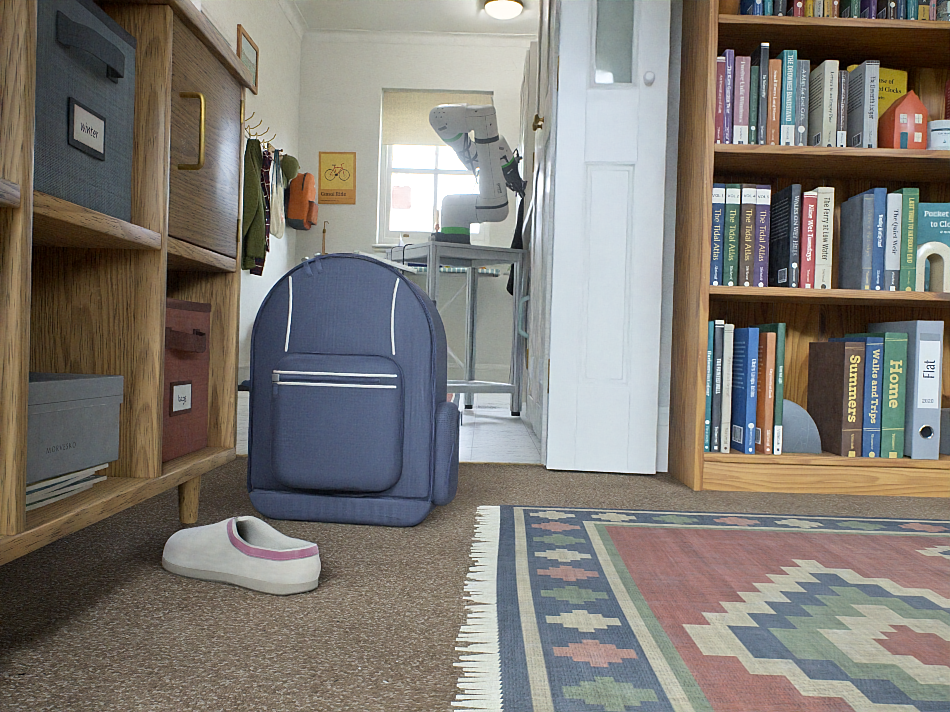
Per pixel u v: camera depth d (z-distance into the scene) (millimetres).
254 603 1079
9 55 845
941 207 2220
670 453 2327
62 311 1218
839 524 1673
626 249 2279
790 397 2349
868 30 2077
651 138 2257
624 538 1491
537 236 3260
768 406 2086
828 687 846
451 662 898
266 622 1008
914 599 1164
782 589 1194
